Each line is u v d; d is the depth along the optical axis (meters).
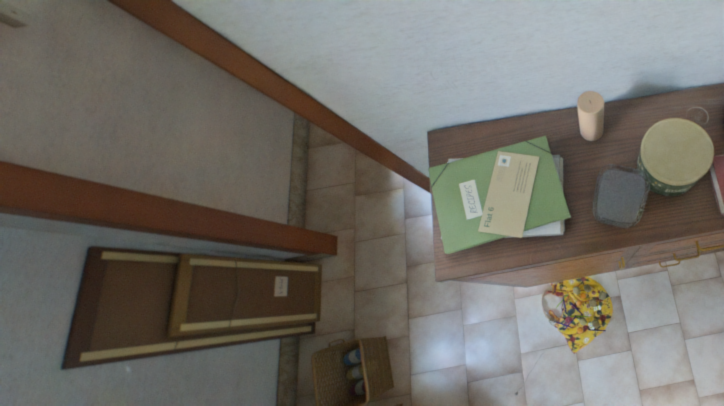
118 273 0.872
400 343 1.359
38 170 0.688
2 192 0.640
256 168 1.321
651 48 0.551
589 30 0.490
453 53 0.485
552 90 0.612
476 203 0.561
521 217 0.552
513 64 0.529
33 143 0.784
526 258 0.578
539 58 0.526
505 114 0.659
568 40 0.501
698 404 1.297
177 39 0.384
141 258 0.918
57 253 0.790
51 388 0.746
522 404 1.298
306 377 1.326
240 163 1.261
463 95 0.580
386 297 1.408
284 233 1.221
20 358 0.714
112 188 0.792
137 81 0.998
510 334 1.367
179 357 0.978
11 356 0.704
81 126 0.866
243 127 1.299
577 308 1.380
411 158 0.760
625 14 0.473
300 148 1.545
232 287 1.102
